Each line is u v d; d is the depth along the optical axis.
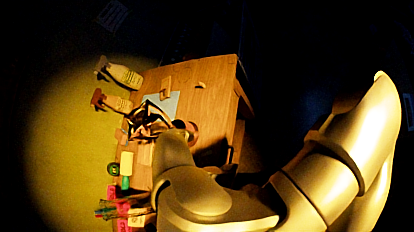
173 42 0.940
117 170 0.530
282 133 1.048
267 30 1.407
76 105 0.412
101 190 0.493
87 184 0.427
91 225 0.366
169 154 0.122
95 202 0.441
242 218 0.056
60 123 0.338
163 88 0.515
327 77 0.942
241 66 0.586
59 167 0.306
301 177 0.056
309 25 1.139
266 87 1.235
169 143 0.135
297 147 0.949
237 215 0.059
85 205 0.381
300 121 0.996
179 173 0.091
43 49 0.211
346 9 0.696
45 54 0.228
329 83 0.921
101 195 0.485
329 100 0.893
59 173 0.299
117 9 0.500
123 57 0.613
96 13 0.402
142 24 0.676
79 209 0.340
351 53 0.810
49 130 0.284
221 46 0.827
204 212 0.057
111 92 0.578
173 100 0.478
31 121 0.196
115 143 0.606
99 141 0.522
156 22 0.767
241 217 0.057
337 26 0.931
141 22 0.666
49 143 0.278
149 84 0.599
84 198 0.389
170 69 0.551
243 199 0.076
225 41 0.860
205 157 0.360
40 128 0.240
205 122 0.393
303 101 1.024
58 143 0.321
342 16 0.799
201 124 0.397
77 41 0.363
